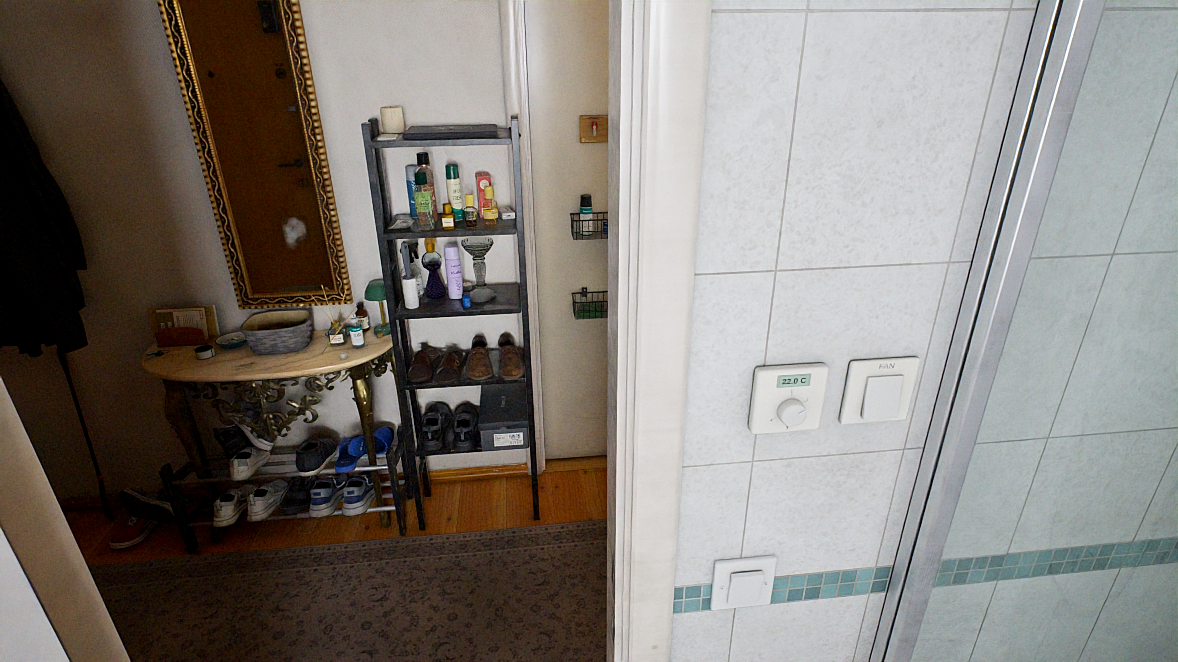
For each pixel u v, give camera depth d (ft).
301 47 6.472
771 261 2.237
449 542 7.915
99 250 7.209
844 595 3.000
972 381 2.360
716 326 2.320
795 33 1.929
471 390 8.514
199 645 6.595
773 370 2.373
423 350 7.596
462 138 6.301
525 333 7.282
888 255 2.280
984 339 2.287
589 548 7.807
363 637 6.665
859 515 2.797
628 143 2.038
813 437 2.586
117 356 7.752
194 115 6.654
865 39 1.960
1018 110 2.067
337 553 7.767
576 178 7.702
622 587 2.854
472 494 8.773
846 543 2.860
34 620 2.332
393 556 7.709
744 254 2.214
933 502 2.628
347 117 6.928
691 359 2.366
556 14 6.932
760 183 2.113
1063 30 1.886
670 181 2.029
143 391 7.980
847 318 2.370
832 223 2.203
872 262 2.284
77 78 6.481
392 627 6.776
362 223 7.424
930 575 2.766
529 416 7.694
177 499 7.504
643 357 2.293
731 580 2.794
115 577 7.449
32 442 8.094
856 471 2.689
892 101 2.050
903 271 2.314
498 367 7.690
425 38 6.695
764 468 2.624
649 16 1.828
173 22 6.276
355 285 7.725
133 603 7.096
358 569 7.530
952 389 2.471
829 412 2.542
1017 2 1.966
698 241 2.174
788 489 2.687
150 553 7.813
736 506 2.693
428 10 6.591
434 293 7.287
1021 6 1.973
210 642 6.626
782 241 2.210
